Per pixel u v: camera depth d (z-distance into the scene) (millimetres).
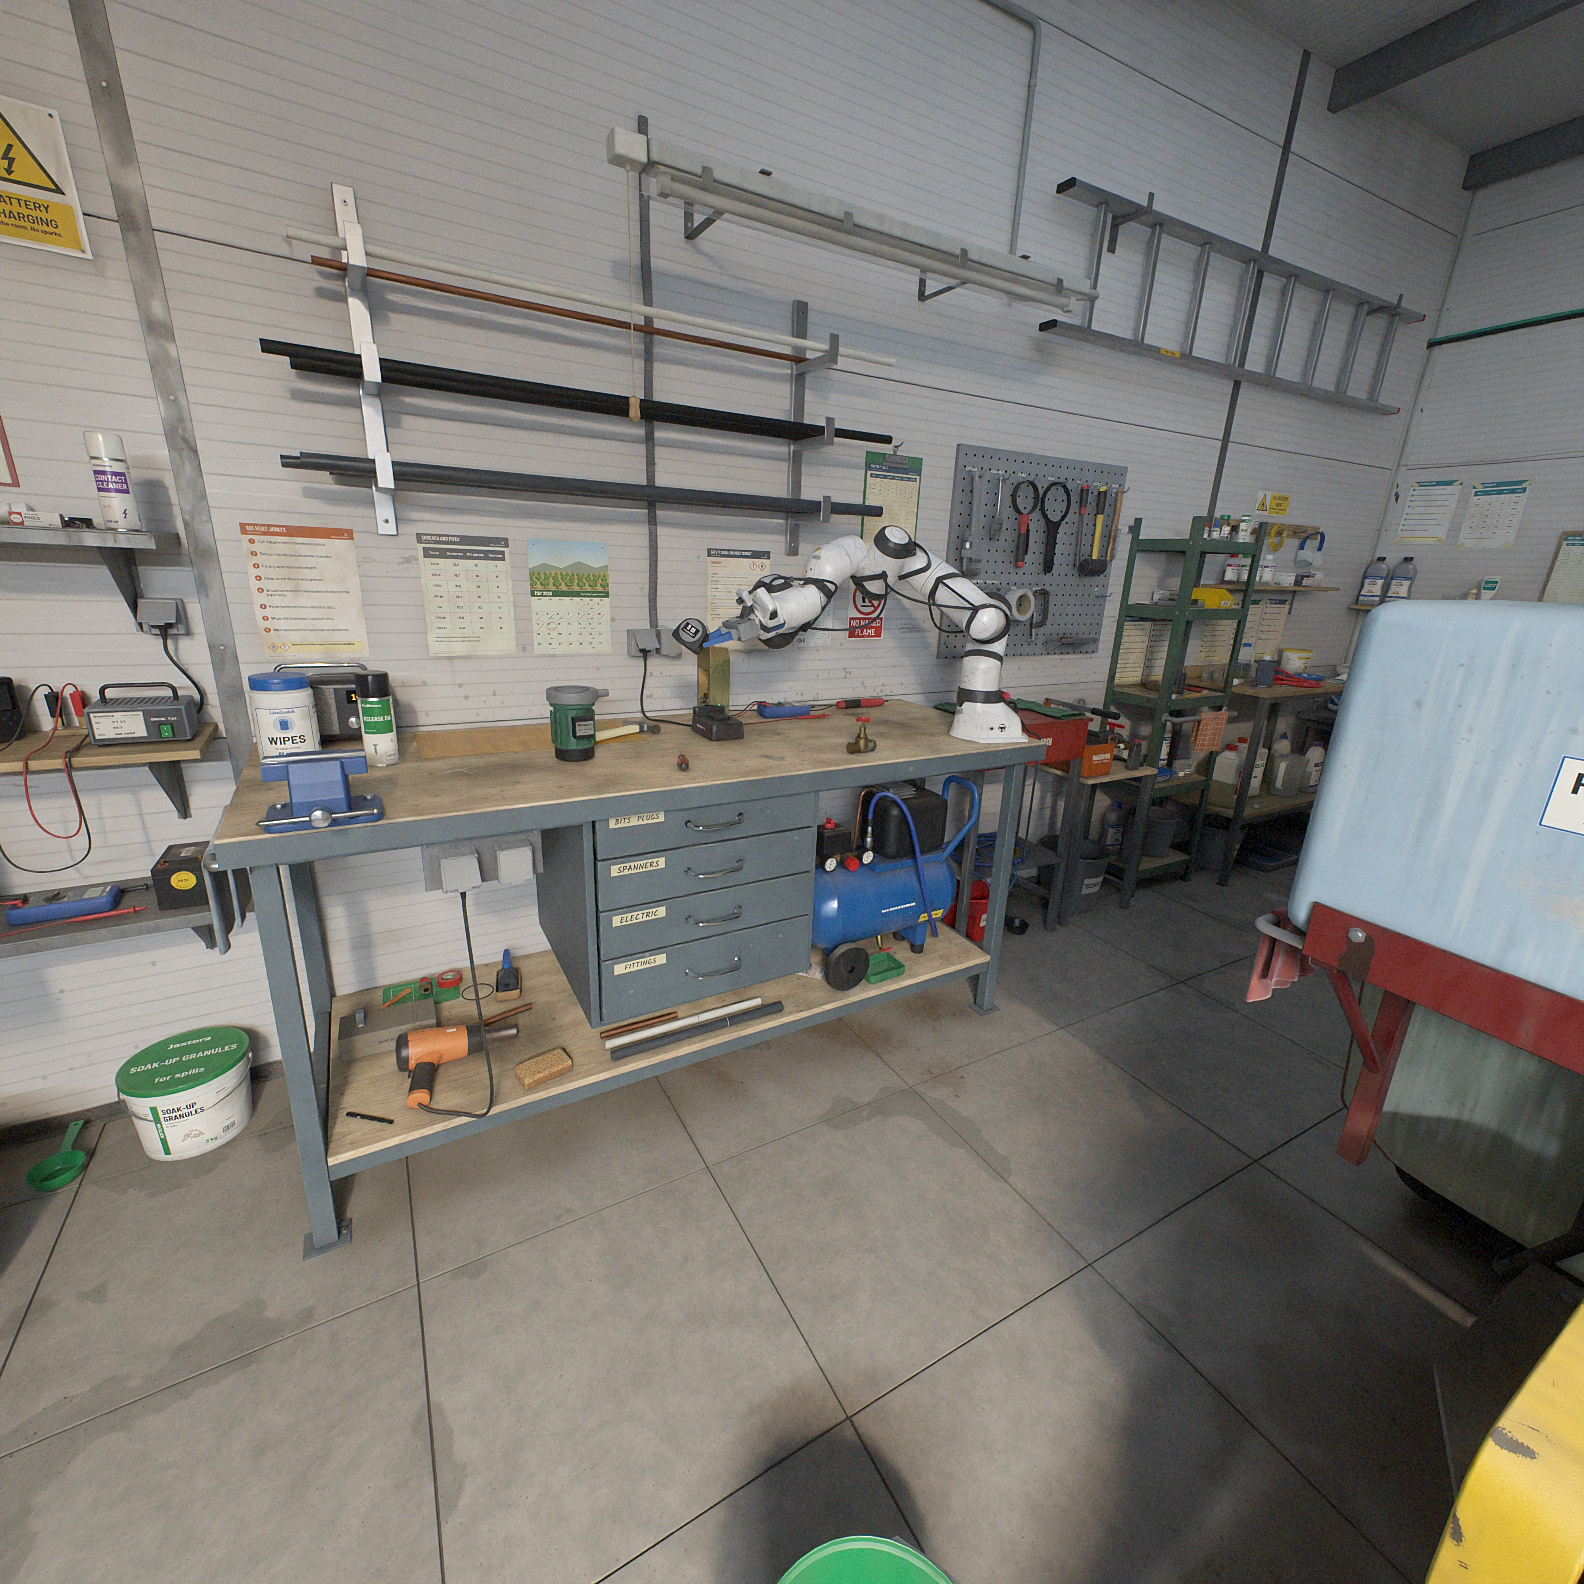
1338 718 874
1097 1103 2036
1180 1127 1966
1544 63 2905
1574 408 3395
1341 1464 1255
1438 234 3563
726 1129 1882
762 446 2209
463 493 1861
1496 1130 1061
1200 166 2746
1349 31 2746
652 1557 1097
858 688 2622
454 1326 1395
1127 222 2597
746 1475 1193
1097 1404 1316
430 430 1793
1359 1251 1640
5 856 1416
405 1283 1470
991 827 3166
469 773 1619
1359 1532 1175
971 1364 1368
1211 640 3570
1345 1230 1690
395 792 1479
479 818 1409
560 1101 1721
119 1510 1136
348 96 1575
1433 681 789
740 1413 1275
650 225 1909
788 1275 1514
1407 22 2701
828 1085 2052
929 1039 2269
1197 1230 1666
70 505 1533
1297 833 4243
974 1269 1546
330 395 1685
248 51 1491
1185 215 2774
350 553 1778
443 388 1735
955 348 2445
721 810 1706
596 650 2126
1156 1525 1162
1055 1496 1188
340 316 1658
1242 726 3913
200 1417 1249
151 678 1666
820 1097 2006
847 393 2298
